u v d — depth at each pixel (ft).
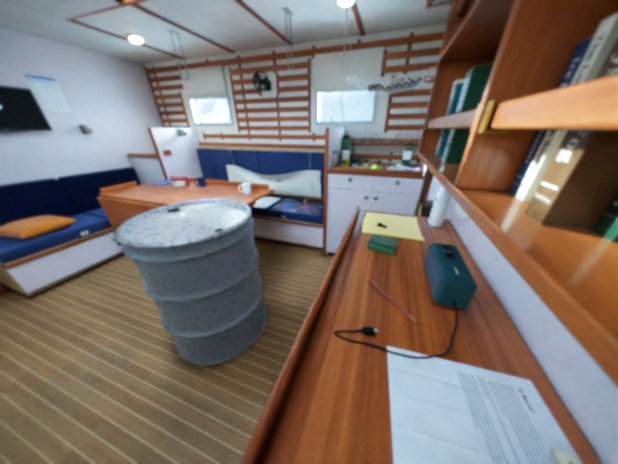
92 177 7.605
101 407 3.492
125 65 8.298
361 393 1.107
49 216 6.142
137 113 8.910
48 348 4.434
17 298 5.741
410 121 6.647
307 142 8.031
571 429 0.981
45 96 6.555
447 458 0.892
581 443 0.939
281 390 1.029
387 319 1.533
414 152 6.992
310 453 0.906
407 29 5.748
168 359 4.198
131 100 8.646
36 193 6.446
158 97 9.325
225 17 5.161
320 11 4.901
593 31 0.774
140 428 3.244
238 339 4.128
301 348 1.252
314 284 6.186
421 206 3.722
